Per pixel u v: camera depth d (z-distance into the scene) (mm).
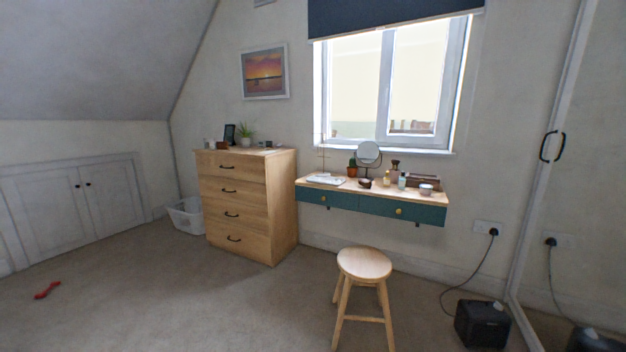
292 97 1818
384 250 1749
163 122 2594
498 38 1179
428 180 1332
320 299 1447
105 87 1880
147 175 2498
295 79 1770
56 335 1209
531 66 1147
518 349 1128
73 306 1398
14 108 1585
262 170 1550
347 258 1170
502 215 1349
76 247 2025
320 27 1571
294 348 1136
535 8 1094
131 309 1375
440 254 1566
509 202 1318
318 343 1161
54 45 1462
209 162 1788
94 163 2064
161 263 1818
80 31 1493
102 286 1567
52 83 1616
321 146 1769
